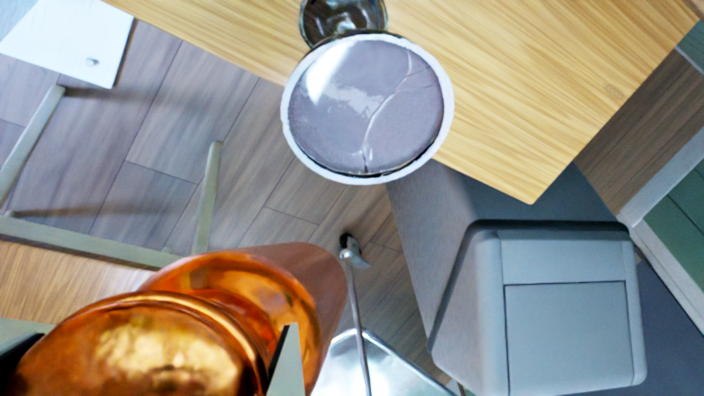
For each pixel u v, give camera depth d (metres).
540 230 0.992
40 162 1.269
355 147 0.372
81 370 0.116
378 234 1.730
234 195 1.482
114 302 0.129
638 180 1.936
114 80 1.204
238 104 1.323
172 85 1.248
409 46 0.326
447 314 1.051
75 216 1.382
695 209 1.776
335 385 1.531
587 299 0.983
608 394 1.790
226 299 0.170
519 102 0.584
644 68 0.606
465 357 0.958
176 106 1.281
